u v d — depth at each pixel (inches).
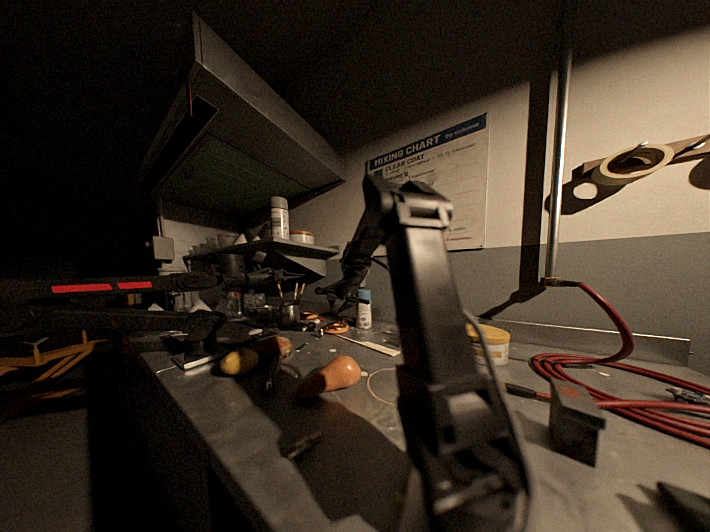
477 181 22.19
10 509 25.46
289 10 28.56
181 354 16.74
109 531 23.18
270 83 39.36
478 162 22.00
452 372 5.37
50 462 31.90
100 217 121.40
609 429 8.97
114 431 38.22
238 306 37.25
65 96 41.86
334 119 33.54
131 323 13.95
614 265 17.15
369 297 26.09
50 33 31.04
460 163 23.02
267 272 18.90
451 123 23.51
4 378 58.70
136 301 61.33
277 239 23.07
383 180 8.18
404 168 26.89
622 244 16.82
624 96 16.19
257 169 29.48
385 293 30.38
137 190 35.91
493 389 5.29
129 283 13.81
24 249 102.67
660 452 7.80
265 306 32.82
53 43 32.37
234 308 38.33
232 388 12.48
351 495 6.36
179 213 42.59
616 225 16.93
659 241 15.74
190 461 13.58
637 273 16.48
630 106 16.05
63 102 43.28
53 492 27.44
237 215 51.72
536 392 11.08
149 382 21.30
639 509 5.92
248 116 19.72
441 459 5.27
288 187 35.58
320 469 7.22
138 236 135.81
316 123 35.97
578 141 17.82
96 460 32.18
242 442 8.42
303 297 41.82
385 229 7.82
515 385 11.66
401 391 6.53
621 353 13.12
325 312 36.72
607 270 17.40
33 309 11.64
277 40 32.18
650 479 6.78
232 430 9.08
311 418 9.80
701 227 14.64
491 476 4.59
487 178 21.67
